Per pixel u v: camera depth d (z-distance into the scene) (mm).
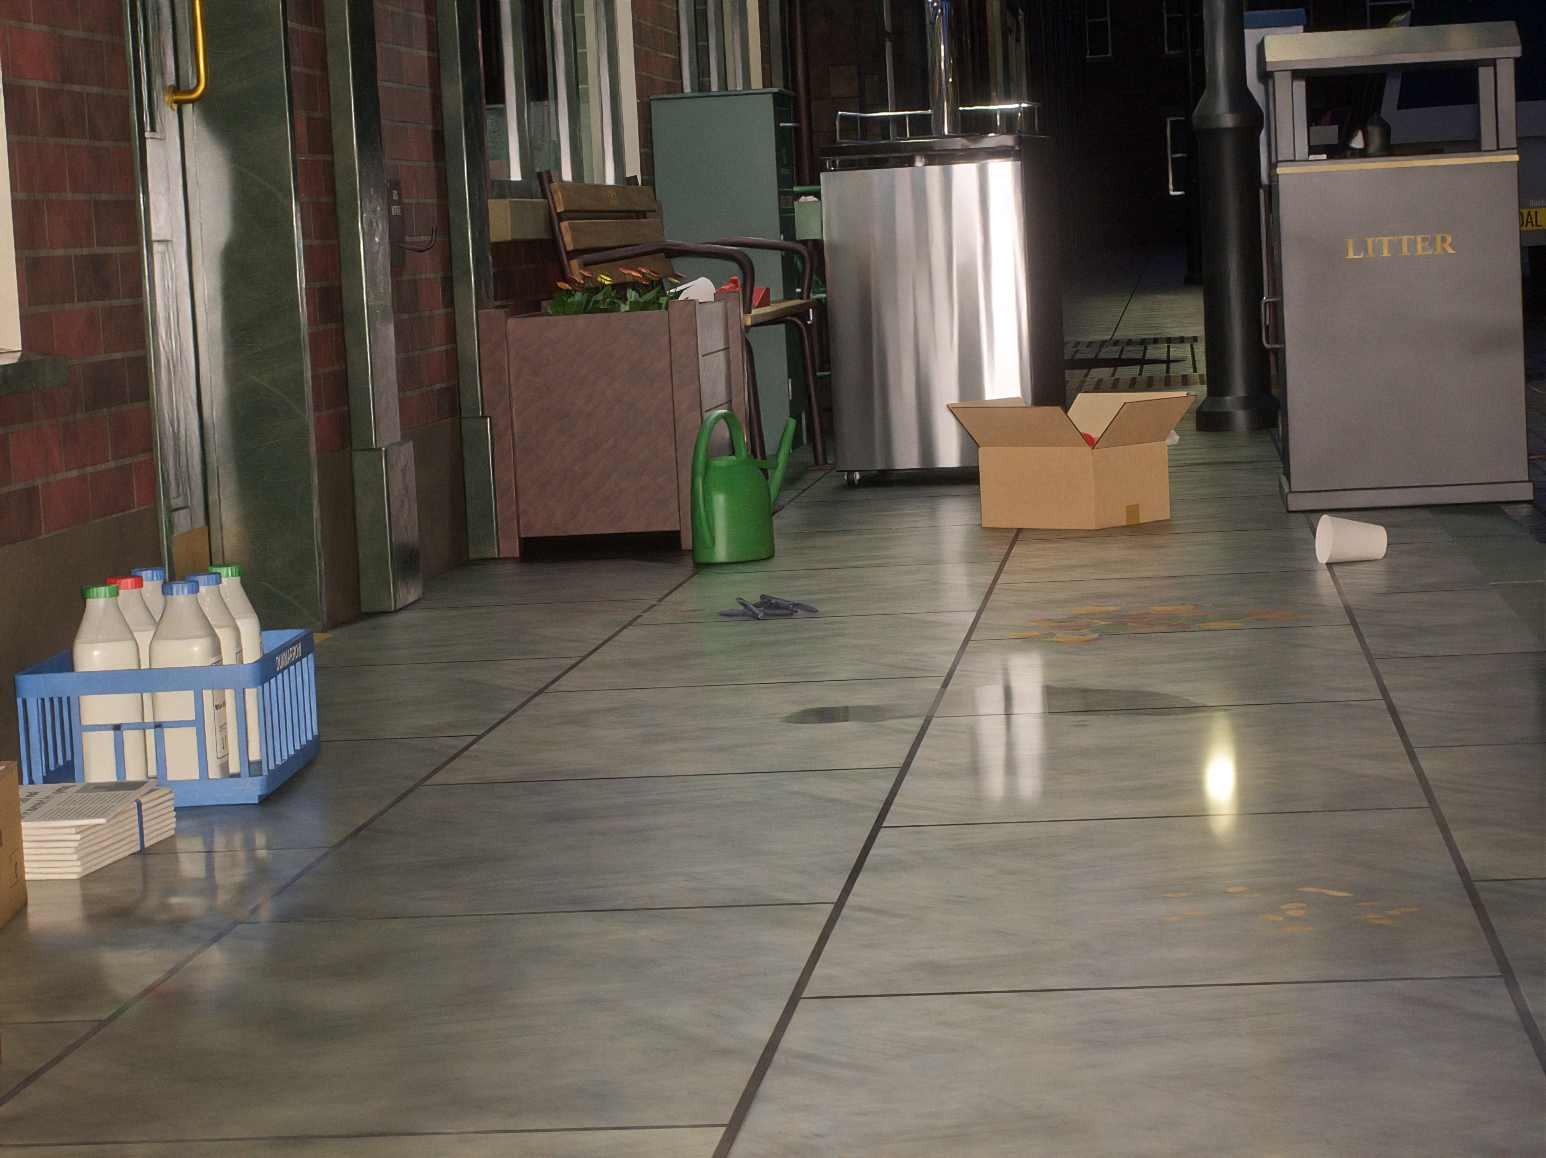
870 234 9391
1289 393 7984
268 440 6493
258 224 6458
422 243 7581
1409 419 7963
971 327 9356
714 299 8613
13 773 3877
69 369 5134
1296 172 7936
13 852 3853
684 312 7818
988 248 9333
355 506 6833
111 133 5387
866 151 9368
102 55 5359
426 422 7543
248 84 6436
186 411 6396
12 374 4719
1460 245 7917
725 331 8560
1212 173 10996
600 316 7867
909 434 9414
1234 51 10975
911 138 9542
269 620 6524
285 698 4710
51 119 5101
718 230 11002
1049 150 9743
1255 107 10986
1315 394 7978
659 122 10989
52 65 5117
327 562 6622
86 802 4180
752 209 10986
